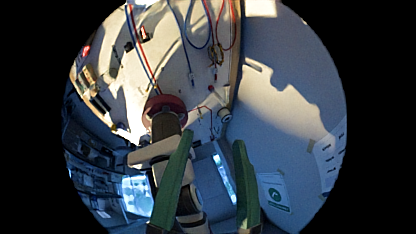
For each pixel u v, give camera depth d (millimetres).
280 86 138
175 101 230
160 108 215
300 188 75
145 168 181
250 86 254
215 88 286
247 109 326
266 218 207
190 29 105
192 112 347
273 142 222
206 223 95
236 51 182
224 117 374
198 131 493
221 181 1901
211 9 59
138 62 122
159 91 216
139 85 171
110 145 1206
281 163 187
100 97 105
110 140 1107
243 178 57
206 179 1966
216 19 88
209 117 419
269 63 135
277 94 159
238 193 54
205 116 401
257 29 87
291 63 75
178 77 207
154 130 193
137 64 124
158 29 79
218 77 251
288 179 142
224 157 687
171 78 201
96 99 91
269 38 82
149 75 165
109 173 732
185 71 200
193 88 254
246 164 67
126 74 125
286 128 158
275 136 208
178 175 51
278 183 191
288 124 148
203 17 80
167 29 88
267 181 268
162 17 54
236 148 89
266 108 220
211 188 1807
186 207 100
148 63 138
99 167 453
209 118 426
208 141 689
